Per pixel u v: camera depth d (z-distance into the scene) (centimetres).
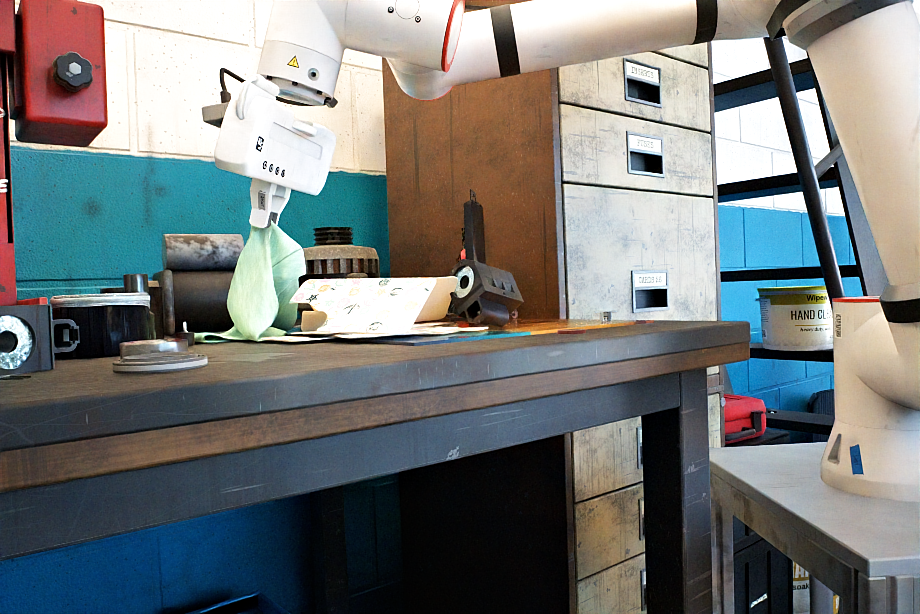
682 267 113.1
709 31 75.4
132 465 33.3
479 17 75.3
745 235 245.7
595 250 99.7
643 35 75.1
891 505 69.3
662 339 59.8
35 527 33.3
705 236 117.4
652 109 108.5
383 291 64.1
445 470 117.7
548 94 94.9
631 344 57.1
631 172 104.7
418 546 125.4
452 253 113.5
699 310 116.1
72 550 113.4
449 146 112.9
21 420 30.3
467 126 109.0
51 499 33.7
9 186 64.9
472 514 112.4
